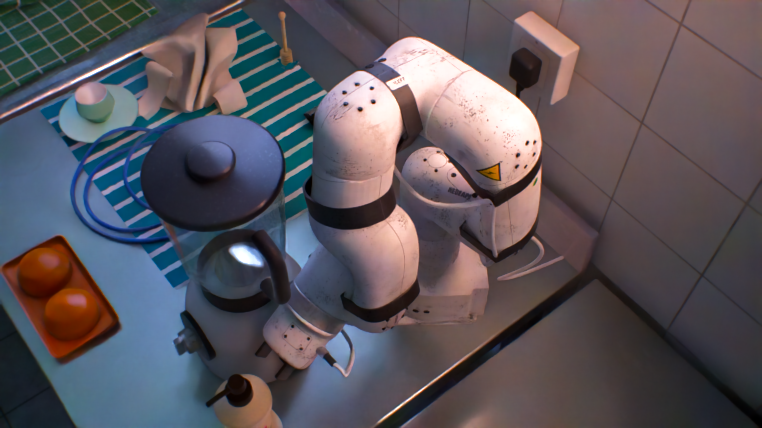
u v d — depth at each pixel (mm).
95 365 1101
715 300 1012
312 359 919
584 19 939
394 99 731
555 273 1185
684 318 1083
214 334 993
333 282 885
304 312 893
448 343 1120
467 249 1119
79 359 1106
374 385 1085
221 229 795
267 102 1378
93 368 1099
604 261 1166
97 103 1295
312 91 1392
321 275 891
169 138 850
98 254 1203
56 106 1372
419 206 955
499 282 1176
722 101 838
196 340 1016
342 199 772
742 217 900
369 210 784
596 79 976
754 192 867
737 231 918
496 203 773
